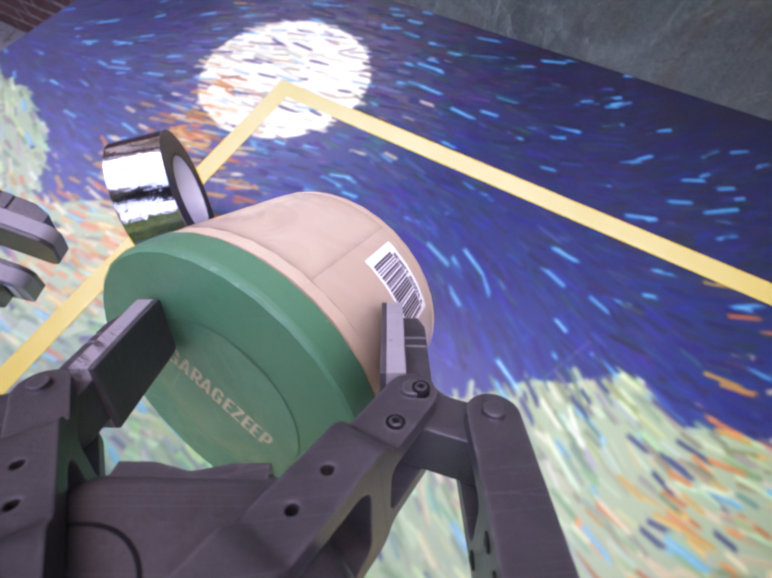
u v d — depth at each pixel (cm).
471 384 38.0
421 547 32.6
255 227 13.6
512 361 38.8
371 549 8.8
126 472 8.1
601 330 39.8
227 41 61.0
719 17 45.6
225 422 15.9
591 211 45.8
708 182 47.0
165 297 13.3
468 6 58.8
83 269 44.7
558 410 36.7
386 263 15.6
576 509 33.3
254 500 7.5
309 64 58.1
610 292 41.5
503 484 7.7
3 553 5.9
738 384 37.2
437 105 53.8
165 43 61.2
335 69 57.5
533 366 38.5
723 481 33.9
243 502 7.4
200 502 7.4
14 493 6.9
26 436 7.9
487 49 58.3
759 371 37.6
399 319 12.5
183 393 16.3
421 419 9.0
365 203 47.3
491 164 49.2
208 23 63.0
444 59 57.6
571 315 40.6
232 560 5.8
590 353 38.9
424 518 33.4
